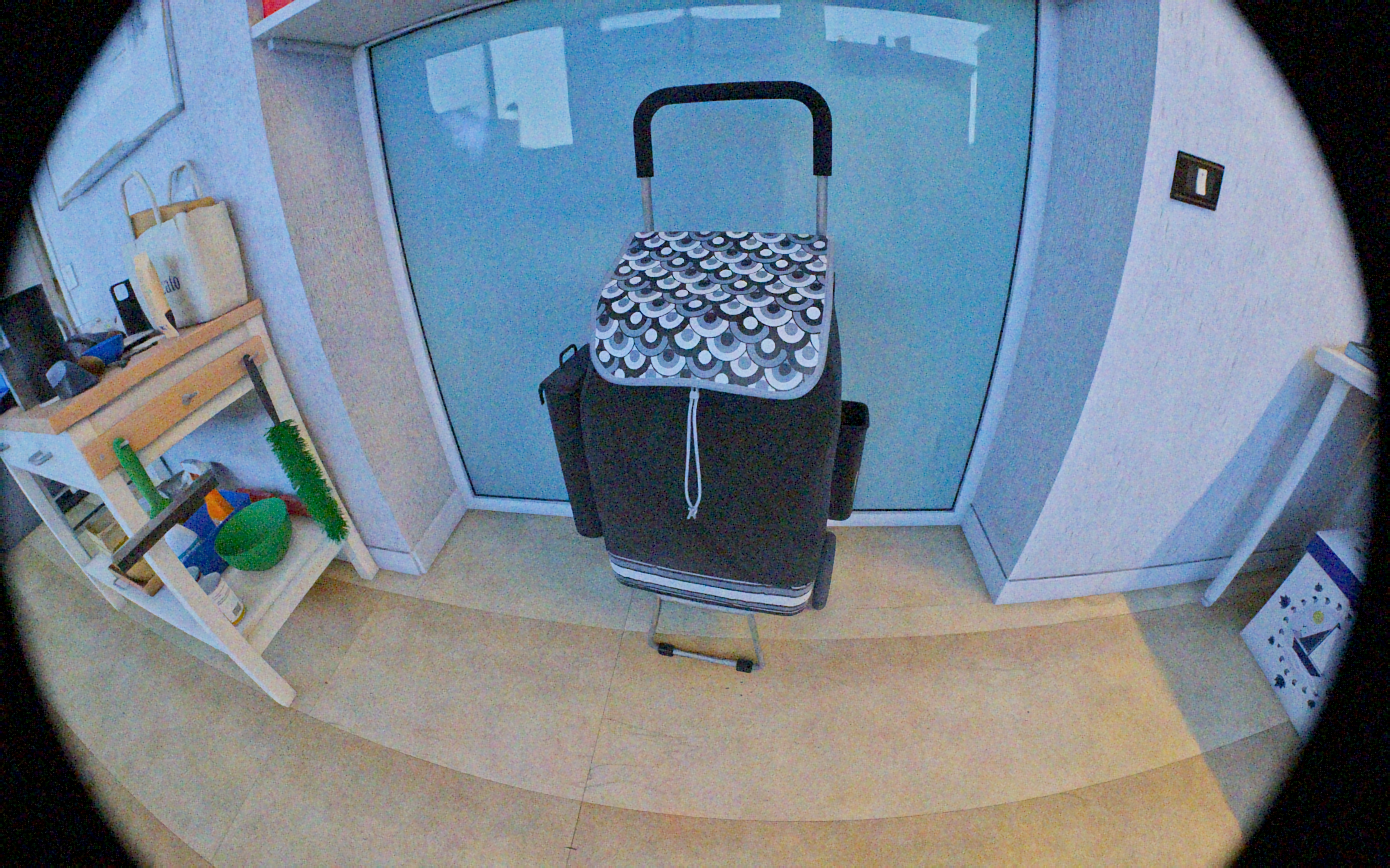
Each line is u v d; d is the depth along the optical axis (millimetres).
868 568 1137
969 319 941
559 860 605
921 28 646
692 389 632
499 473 1340
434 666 937
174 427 598
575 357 798
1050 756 650
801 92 590
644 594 1122
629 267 712
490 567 1206
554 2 693
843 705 836
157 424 546
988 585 1023
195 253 597
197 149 600
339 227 831
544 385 719
